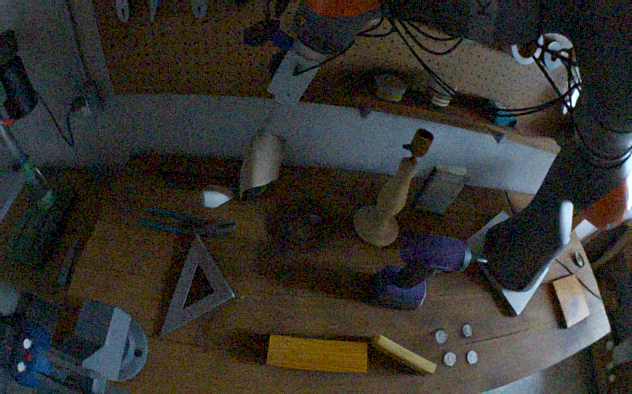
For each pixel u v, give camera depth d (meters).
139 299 0.534
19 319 1.059
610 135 0.191
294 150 0.812
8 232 0.669
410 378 0.462
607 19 0.114
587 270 0.628
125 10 0.451
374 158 0.817
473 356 0.483
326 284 0.603
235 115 0.726
